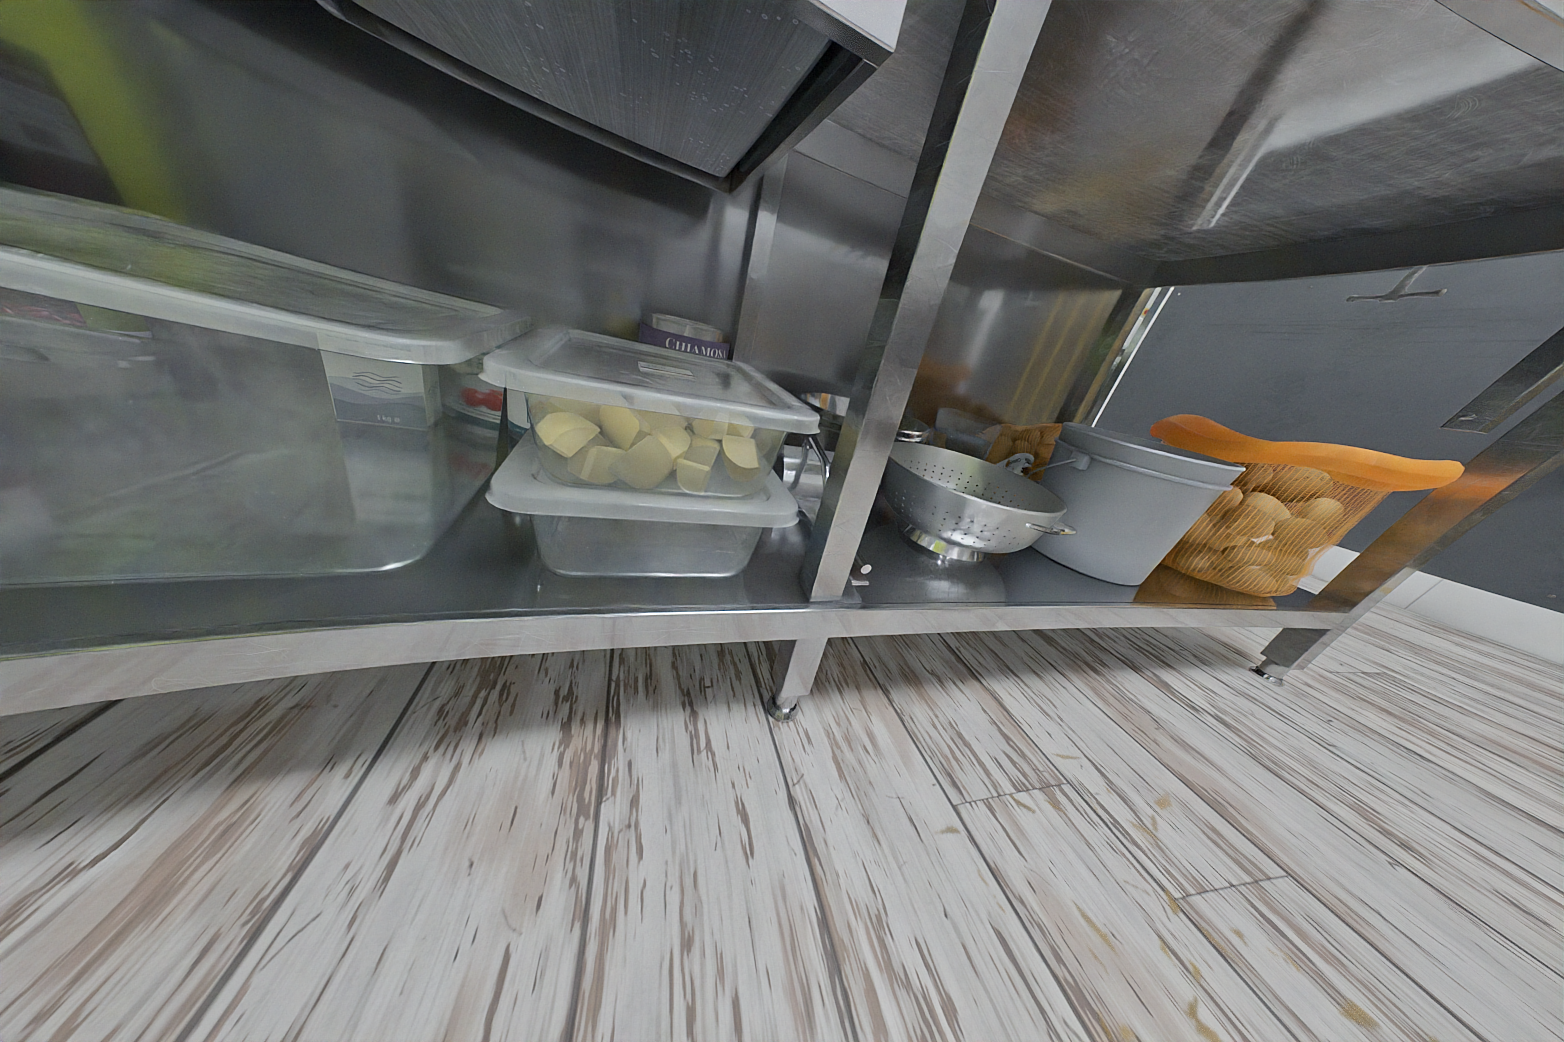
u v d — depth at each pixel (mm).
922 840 457
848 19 256
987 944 399
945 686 672
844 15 255
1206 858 535
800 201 858
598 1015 316
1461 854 668
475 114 686
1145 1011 399
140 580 330
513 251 759
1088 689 755
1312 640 883
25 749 412
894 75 645
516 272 772
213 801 386
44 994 315
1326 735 820
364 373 598
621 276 819
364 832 376
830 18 256
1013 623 578
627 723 495
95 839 367
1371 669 1109
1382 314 1692
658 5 313
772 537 584
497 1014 311
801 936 369
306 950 325
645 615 391
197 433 510
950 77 322
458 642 347
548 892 359
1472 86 565
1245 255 1031
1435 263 844
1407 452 1614
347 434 579
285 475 469
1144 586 736
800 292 931
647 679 555
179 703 447
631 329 862
